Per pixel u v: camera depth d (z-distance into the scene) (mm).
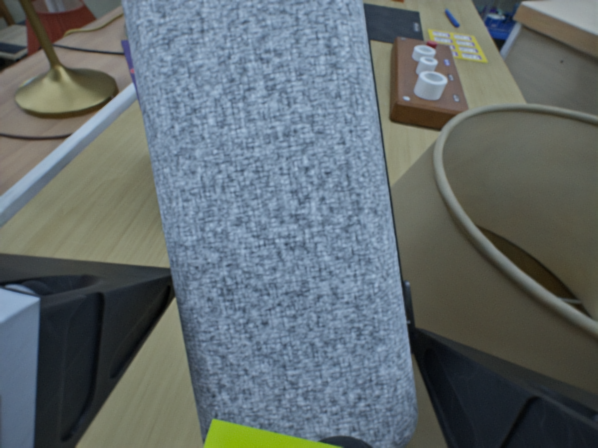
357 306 75
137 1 73
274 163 73
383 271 76
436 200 155
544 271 323
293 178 73
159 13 72
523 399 59
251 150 73
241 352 77
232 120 73
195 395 82
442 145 171
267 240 74
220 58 72
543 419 55
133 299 67
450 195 146
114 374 68
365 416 77
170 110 74
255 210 74
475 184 297
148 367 236
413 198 174
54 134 523
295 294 75
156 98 74
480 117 212
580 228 268
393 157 425
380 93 536
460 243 140
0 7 2182
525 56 823
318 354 76
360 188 74
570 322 112
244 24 71
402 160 422
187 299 78
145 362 238
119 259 293
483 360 77
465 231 136
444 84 451
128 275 73
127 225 318
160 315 88
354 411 77
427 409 170
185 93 73
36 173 361
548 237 300
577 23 699
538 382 68
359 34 74
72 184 348
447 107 455
